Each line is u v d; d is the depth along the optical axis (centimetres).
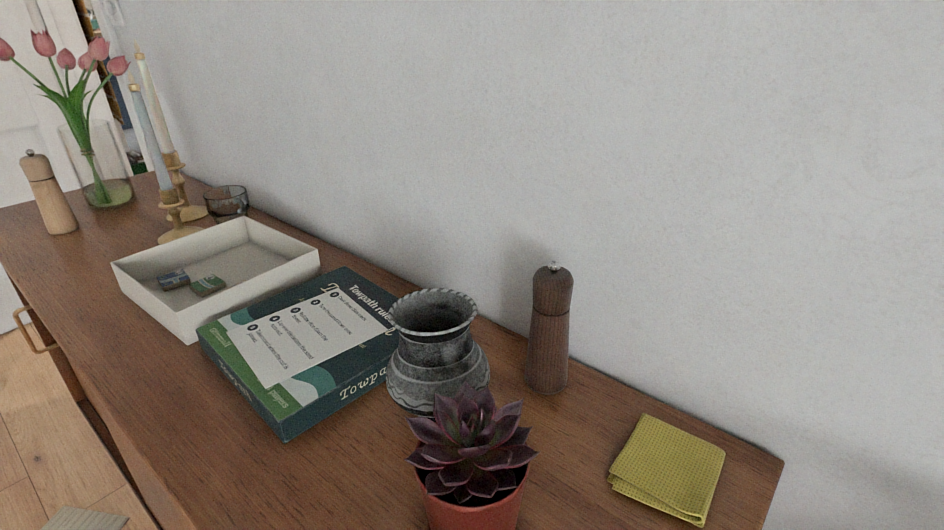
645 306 59.8
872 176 41.0
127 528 132.9
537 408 61.6
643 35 48.5
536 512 49.5
